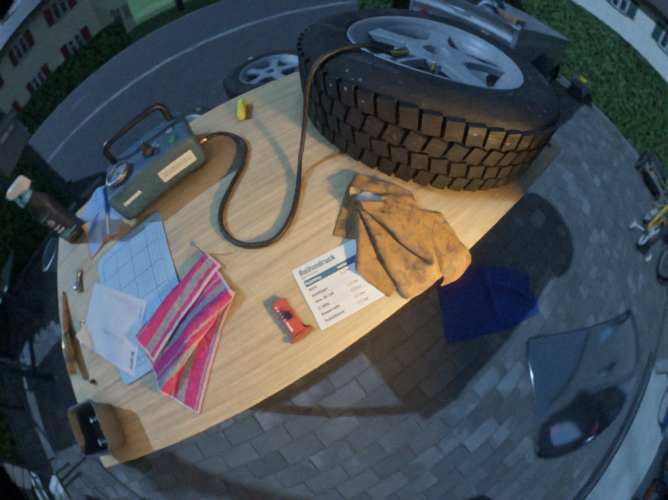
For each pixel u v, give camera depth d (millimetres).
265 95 581
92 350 297
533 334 1007
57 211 312
